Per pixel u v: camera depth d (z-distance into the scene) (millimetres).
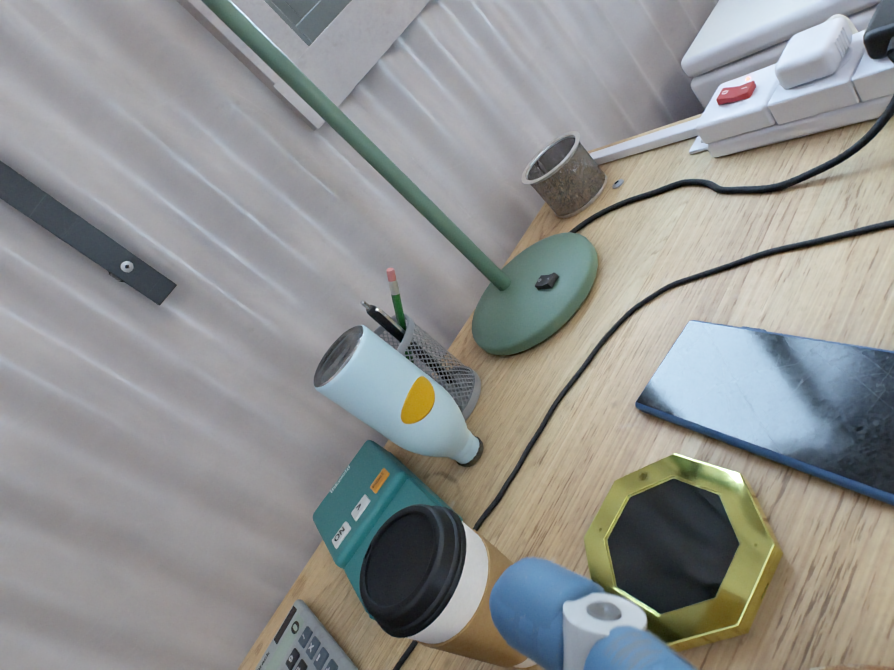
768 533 239
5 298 428
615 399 371
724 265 369
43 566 446
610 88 756
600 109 736
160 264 473
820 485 245
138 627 479
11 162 416
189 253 484
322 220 556
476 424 471
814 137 388
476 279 658
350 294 562
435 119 600
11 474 425
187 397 499
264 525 538
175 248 476
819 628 212
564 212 583
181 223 490
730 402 294
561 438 385
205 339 507
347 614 434
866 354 256
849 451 236
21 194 407
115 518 465
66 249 445
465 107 635
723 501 263
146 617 486
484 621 252
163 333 479
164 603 501
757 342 305
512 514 373
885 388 241
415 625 237
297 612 466
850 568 217
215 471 506
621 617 100
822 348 274
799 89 374
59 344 449
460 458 432
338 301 559
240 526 534
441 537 249
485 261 522
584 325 448
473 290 659
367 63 550
